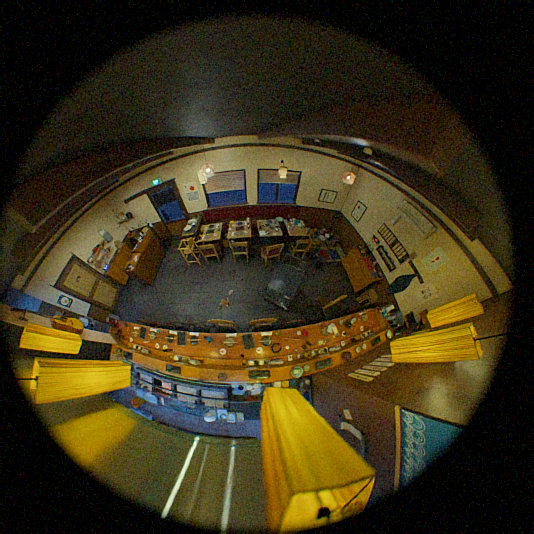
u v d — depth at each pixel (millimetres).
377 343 1163
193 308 2639
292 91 116
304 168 2284
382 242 1947
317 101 140
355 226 2808
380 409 228
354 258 2646
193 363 1288
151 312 2513
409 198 990
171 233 3729
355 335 1560
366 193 2059
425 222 761
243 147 1855
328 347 1488
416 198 849
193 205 3027
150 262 2876
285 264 2925
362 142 155
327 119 192
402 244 1405
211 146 1736
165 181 2164
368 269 2172
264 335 1699
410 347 341
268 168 2338
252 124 623
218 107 224
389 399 222
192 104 155
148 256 2793
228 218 3565
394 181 1169
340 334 1611
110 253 2360
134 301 2640
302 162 2149
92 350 694
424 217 757
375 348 1097
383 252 1956
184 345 1566
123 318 2313
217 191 2818
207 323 2464
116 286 2633
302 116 298
